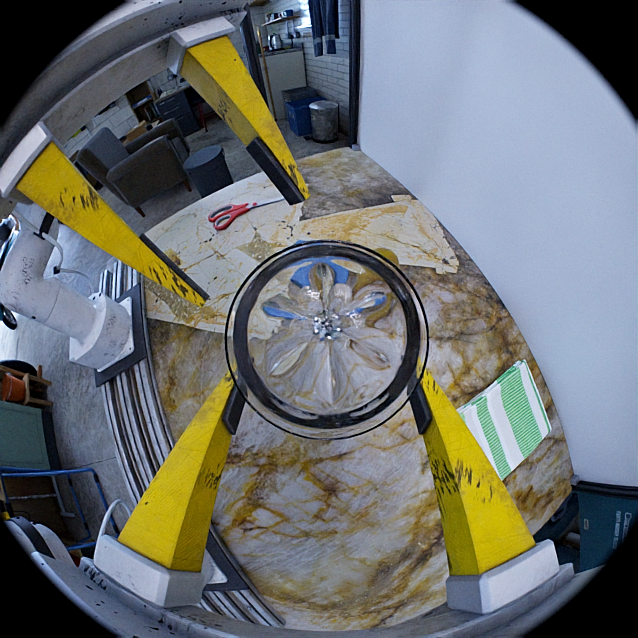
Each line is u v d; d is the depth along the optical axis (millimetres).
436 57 178
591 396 196
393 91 314
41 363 1146
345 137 1786
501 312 368
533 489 237
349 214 463
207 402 71
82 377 1087
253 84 53
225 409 71
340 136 1797
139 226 1549
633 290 100
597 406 181
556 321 257
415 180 446
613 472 114
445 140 303
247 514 275
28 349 1220
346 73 1173
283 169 75
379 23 181
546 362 299
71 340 278
